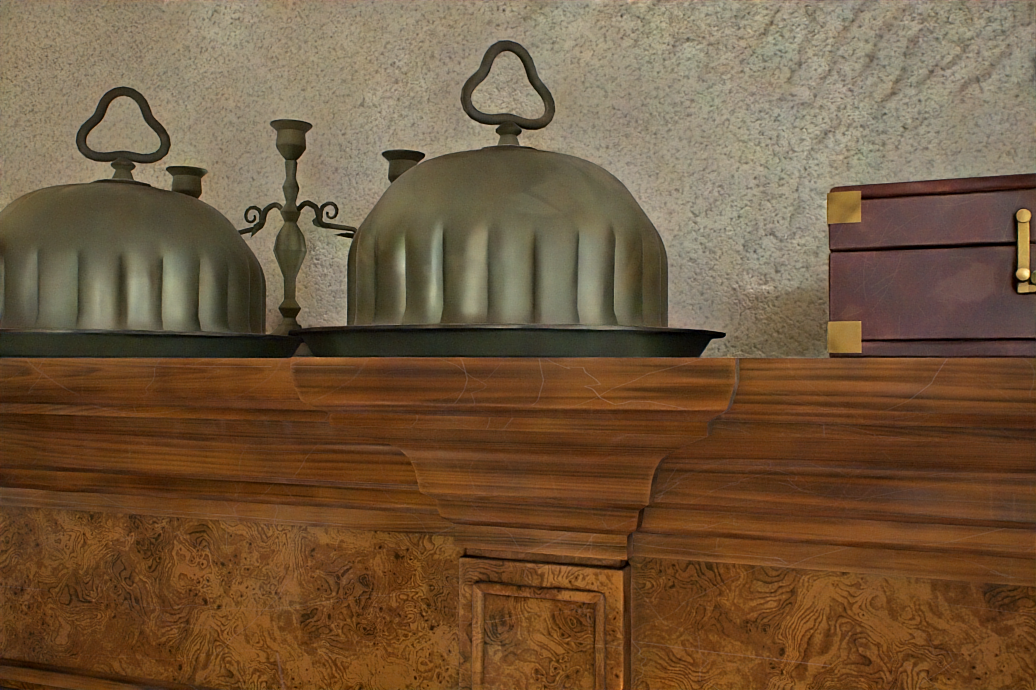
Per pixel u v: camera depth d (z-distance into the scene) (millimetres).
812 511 446
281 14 1133
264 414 531
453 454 489
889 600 449
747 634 472
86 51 1236
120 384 551
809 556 458
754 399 411
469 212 595
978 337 470
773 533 459
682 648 483
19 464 637
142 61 1204
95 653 634
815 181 916
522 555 501
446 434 469
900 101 891
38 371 570
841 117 909
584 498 471
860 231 492
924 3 886
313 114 1115
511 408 441
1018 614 431
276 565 587
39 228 702
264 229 1135
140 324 702
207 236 752
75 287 693
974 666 436
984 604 435
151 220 725
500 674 500
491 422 453
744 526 463
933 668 442
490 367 439
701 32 958
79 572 640
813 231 916
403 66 1075
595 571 483
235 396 525
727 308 942
